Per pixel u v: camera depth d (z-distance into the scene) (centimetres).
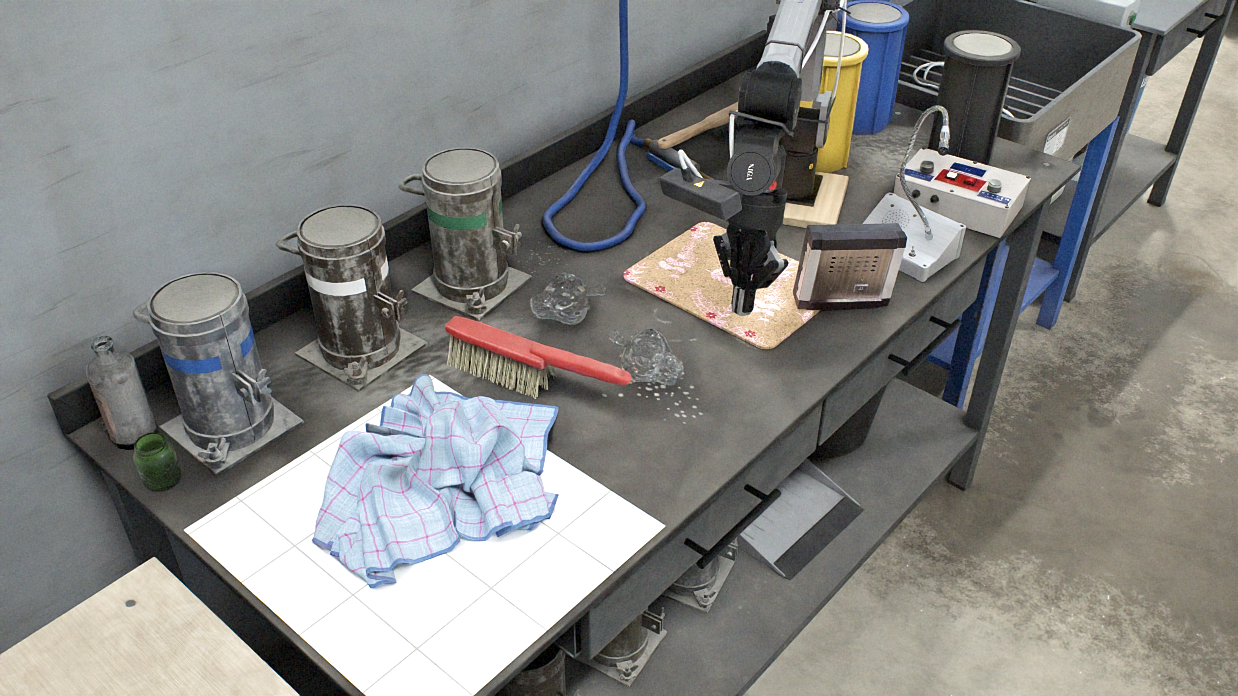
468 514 130.9
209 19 138.1
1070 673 208.0
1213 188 347.9
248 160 151.1
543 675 164.2
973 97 186.5
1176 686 205.8
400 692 112.1
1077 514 239.4
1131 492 244.5
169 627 111.2
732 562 205.1
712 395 148.2
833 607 220.0
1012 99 250.5
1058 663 209.8
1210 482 246.9
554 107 194.6
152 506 132.3
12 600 151.7
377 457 135.6
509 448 134.9
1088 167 262.4
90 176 134.8
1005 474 248.9
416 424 142.5
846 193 189.4
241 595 122.1
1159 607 220.1
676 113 212.8
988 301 237.2
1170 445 256.3
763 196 140.0
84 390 141.0
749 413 145.4
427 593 121.9
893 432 233.5
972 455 238.3
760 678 207.1
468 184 151.5
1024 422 262.4
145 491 134.2
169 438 141.6
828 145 191.7
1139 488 245.5
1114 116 251.9
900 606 220.2
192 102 141.1
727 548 193.4
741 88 136.8
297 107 153.5
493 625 118.5
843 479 222.6
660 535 128.8
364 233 141.5
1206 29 273.1
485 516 128.2
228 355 131.3
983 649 212.2
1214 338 287.7
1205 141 372.1
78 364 144.3
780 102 135.6
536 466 136.9
